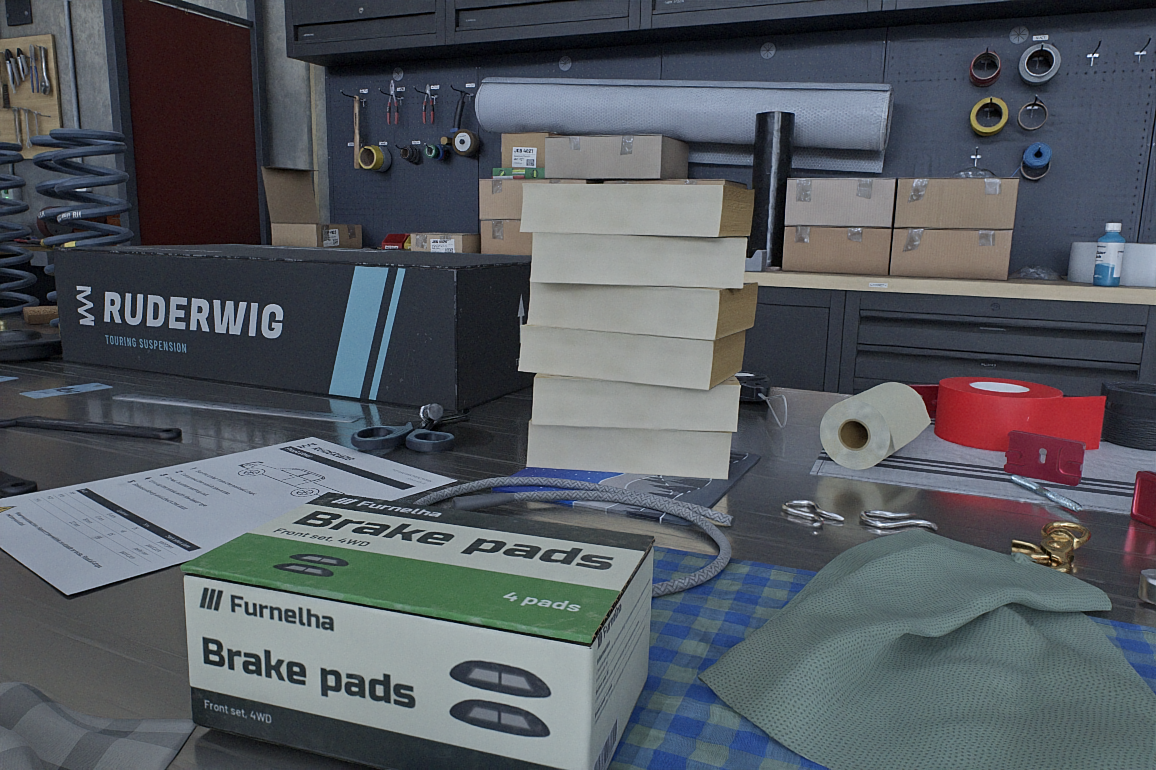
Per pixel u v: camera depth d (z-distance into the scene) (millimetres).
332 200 3902
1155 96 2568
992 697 372
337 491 671
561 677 298
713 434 713
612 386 716
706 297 673
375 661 320
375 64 3686
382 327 979
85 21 4402
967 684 382
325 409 958
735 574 525
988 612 452
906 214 2486
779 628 428
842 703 377
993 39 2718
